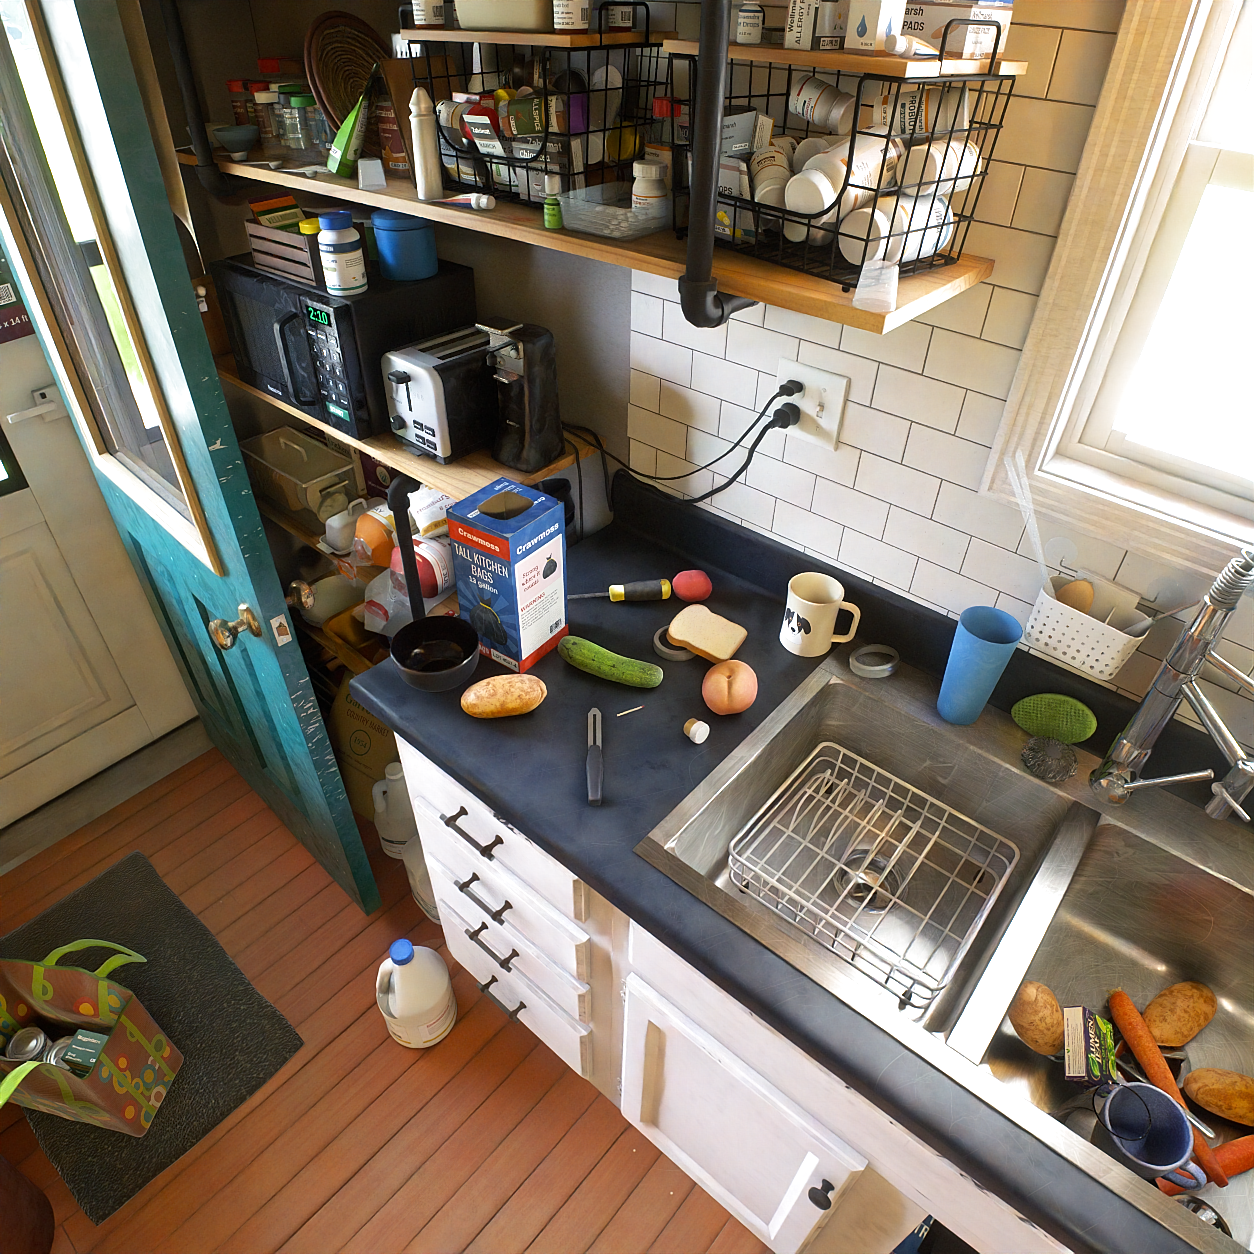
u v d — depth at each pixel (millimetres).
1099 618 1035
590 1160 1515
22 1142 1497
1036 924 912
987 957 927
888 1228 977
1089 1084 908
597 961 1173
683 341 1286
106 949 1818
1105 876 1075
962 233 936
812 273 825
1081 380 970
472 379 1360
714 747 1126
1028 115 831
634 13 1067
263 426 2035
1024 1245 755
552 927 1170
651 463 1465
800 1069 881
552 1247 1402
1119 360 947
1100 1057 930
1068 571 1047
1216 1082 907
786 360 1173
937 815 1229
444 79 1169
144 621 2135
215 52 1576
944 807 1189
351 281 1329
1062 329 902
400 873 2007
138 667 2178
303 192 1775
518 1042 1690
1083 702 1096
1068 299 883
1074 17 761
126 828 2091
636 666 1196
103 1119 1468
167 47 1508
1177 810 1039
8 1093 1275
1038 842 1119
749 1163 1144
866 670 1213
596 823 1024
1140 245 867
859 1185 971
